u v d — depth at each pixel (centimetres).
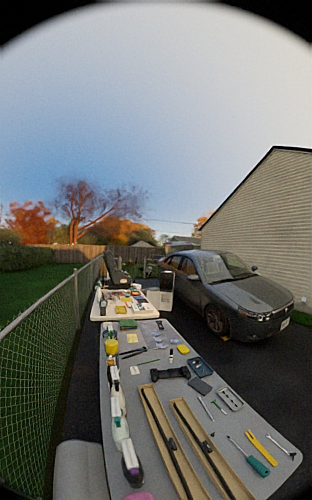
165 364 83.2
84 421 81.6
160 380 69.4
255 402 100.2
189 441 33.8
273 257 423.6
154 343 106.3
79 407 94.7
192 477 19.7
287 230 368.0
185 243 556.3
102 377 67.1
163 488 16.5
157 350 97.8
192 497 12.5
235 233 594.5
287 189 347.2
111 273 244.6
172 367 80.5
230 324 211.9
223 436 34.3
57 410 84.1
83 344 198.1
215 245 727.3
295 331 226.0
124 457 17.9
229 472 19.0
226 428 37.8
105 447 29.7
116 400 32.3
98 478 32.9
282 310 186.7
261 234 468.3
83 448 49.5
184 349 96.4
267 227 441.4
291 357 155.1
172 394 59.6
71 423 75.9
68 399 100.0
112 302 190.7
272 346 193.5
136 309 162.8
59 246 1292.9
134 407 50.8
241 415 42.6
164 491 15.4
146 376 72.0
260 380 129.0
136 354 90.8
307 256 308.0
